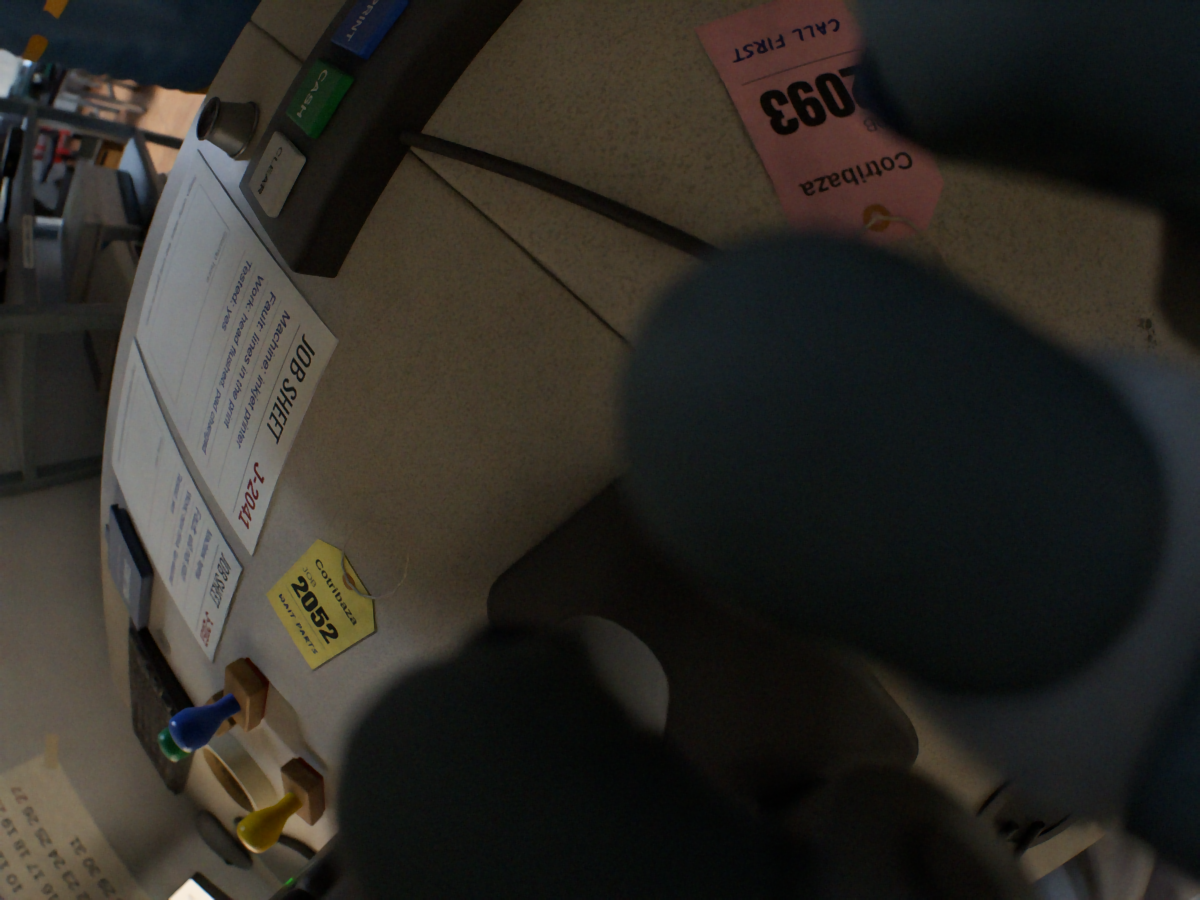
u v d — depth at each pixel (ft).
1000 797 0.403
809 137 0.399
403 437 0.560
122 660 1.237
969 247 0.375
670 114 0.432
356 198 0.499
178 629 0.893
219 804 1.153
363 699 0.665
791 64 0.391
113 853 0.832
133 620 0.940
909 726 0.409
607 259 0.468
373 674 0.644
